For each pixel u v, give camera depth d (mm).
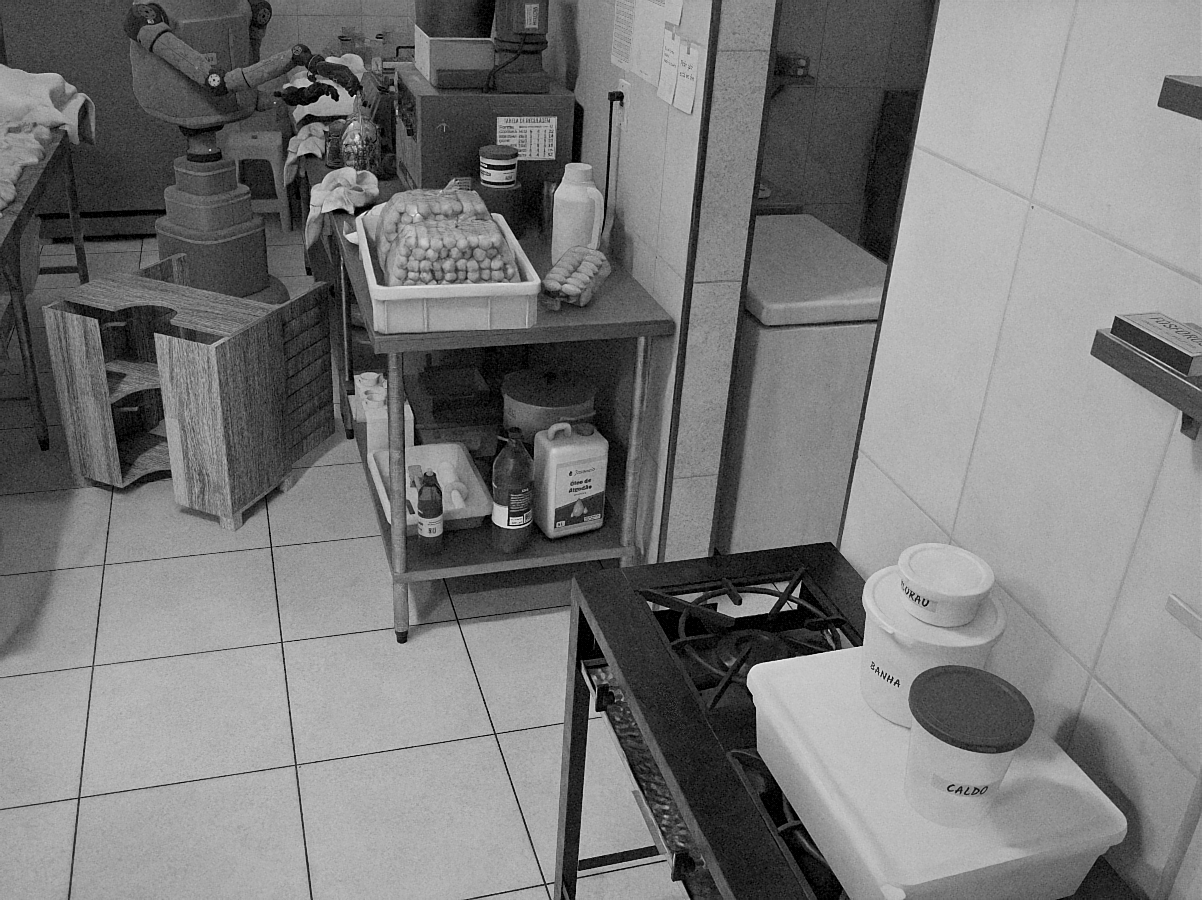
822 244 3261
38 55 5025
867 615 1369
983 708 1202
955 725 1176
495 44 3144
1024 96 1473
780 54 4729
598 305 2735
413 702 2747
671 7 2572
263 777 2501
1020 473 1552
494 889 2273
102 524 3344
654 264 2836
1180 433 1274
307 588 3127
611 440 3300
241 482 3327
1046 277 1466
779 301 2831
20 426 3838
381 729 2658
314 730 2642
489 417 3313
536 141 3233
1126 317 1175
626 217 3004
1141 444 1333
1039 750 1347
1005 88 1507
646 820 1582
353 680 2804
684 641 1691
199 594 3074
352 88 3852
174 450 3294
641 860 2360
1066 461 1461
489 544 2970
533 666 2892
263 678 2790
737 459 3056
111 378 3429
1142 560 1347
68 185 4507
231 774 2503
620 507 3275
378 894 2245
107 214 5490
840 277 3018
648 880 2315
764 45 2430
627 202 2986
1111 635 1408
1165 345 1123
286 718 2671
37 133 3852
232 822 2383
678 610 1785
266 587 3120
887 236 5113
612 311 2706
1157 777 1351
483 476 3240
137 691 2720
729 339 2745
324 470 3697
